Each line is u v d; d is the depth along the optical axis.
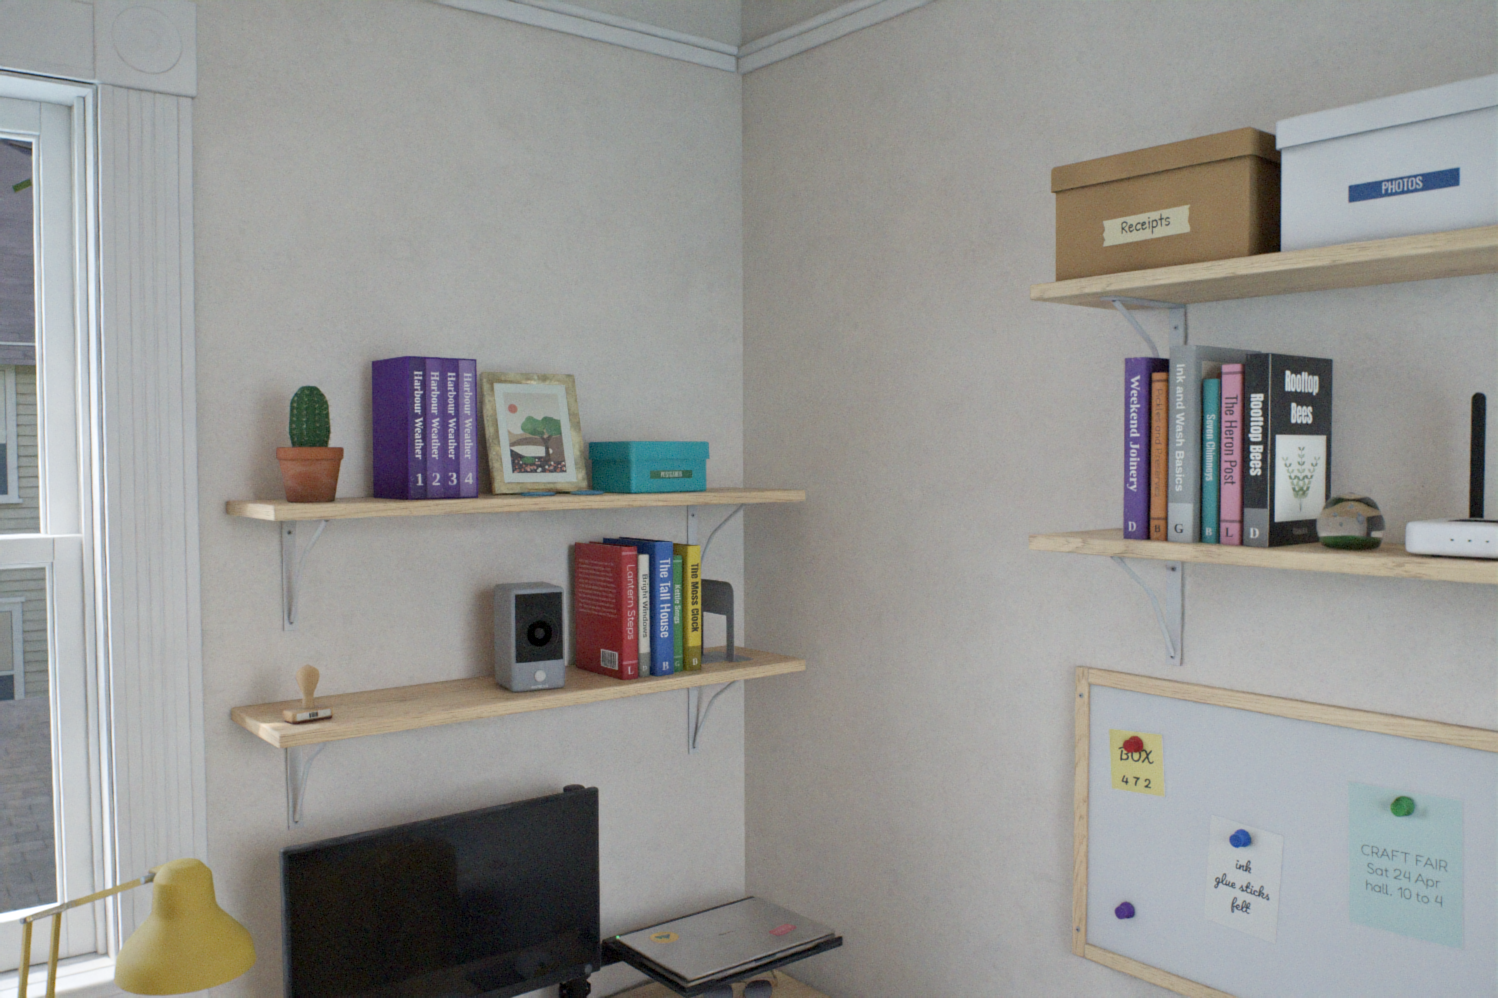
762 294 2.300
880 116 2.047
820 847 2.218
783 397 2.262
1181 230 1.416
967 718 1.937
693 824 2.312
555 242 2.090
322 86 1.833
